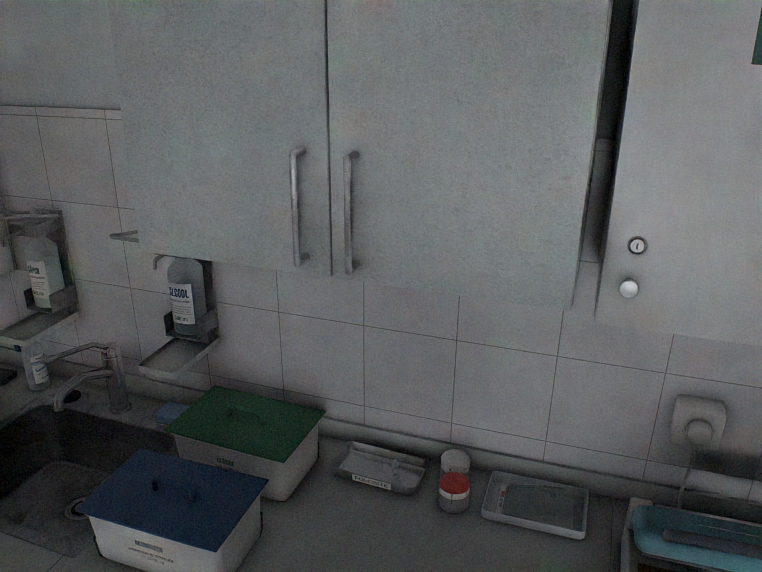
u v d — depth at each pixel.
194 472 1.200
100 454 1.610
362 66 0.838
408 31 0.802
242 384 1.543
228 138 0.941
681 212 0.832
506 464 1.371
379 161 0.879
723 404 1.166
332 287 1.360
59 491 1.559
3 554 1.152
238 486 1.166
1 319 1.750
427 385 1.374
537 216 0.836
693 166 0.807
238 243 1.004
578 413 1.282
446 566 1.150
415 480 1.365
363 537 1.214
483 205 0.854
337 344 1.410
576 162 0.795
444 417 1.390
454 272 0.904
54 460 1.657
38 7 1.350
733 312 0.857
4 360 1.796
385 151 0.871
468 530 1.233
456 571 1.139
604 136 1.083
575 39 0.744
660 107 0.794
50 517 1.476
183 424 1.341
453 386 1.354
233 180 0.965
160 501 1.125
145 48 0.930
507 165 0.825
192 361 1.398
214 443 1.284
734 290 0.846
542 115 0.788
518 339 1.265
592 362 1.233
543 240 0.846
